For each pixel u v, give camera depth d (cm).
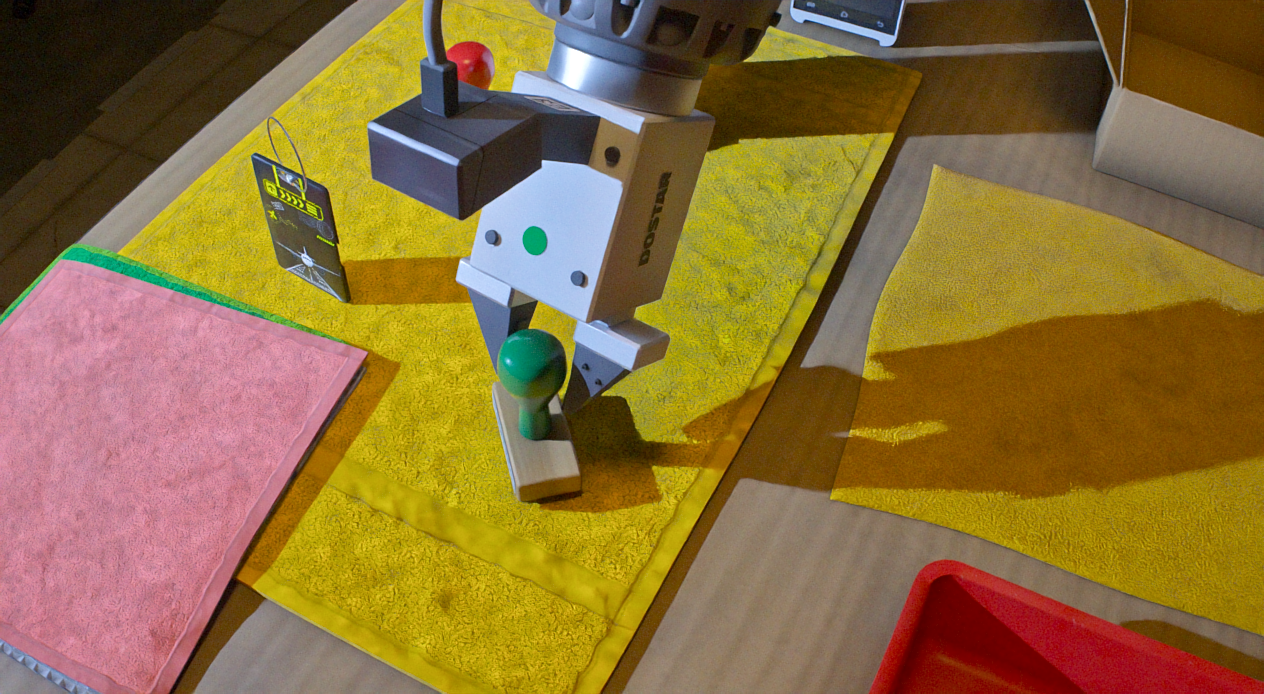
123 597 43.4
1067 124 70.7
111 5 244.6
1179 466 51.3
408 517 47.7
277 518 47.3
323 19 239.3
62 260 57.2
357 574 45.6
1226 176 63.2
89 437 48.6
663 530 47.9
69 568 44.2
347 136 65.9
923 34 77.4
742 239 60.7
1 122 212.5
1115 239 62.7
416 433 50.9
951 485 50.2
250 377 51.5
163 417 49.6
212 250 58.7
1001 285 59.6
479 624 44.3
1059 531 48.5
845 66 73.1
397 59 71.7
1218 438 52.6
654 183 41.5
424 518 47.7
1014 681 43.1
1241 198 63.7
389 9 76.9
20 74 224.8
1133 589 46.4
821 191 63.9
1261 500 49.9
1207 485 50.5
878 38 75.6
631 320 45.2
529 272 42.7
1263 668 43.6
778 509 49.3
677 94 40.4
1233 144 61.4
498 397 50.2
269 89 69.9
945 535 48.5
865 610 45.8
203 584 44.2
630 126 39.1
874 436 52.1
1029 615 40.9
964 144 68.4
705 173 64.5
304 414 50.2
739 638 44.8
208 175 63.2
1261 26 74.0
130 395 50.4
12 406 49.5
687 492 49.3
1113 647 39.8
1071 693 42.3
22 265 183.2
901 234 62.2
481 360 54.1
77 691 40.9
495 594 45.3
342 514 47.6
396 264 58.4
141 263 57.0
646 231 42.7
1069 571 47.1
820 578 46.9
